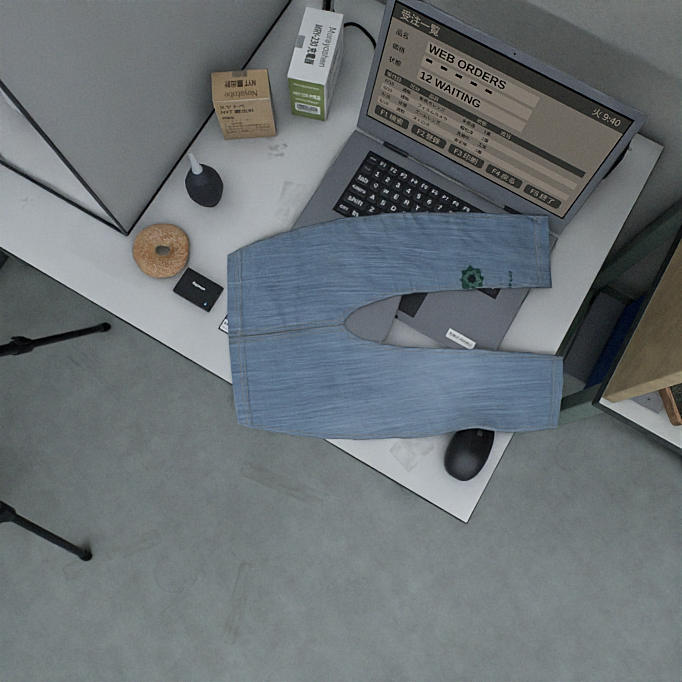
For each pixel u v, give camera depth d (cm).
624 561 163.6
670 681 157.8
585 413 110.0
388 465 97.4
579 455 169.1
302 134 108.8
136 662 158.1
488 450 95.4
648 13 89.9
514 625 160.3
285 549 163.8
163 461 168.2
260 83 98.4
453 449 95.1
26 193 106.3
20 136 108.1
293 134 108.8
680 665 158.6
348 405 98.7
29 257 104.0
